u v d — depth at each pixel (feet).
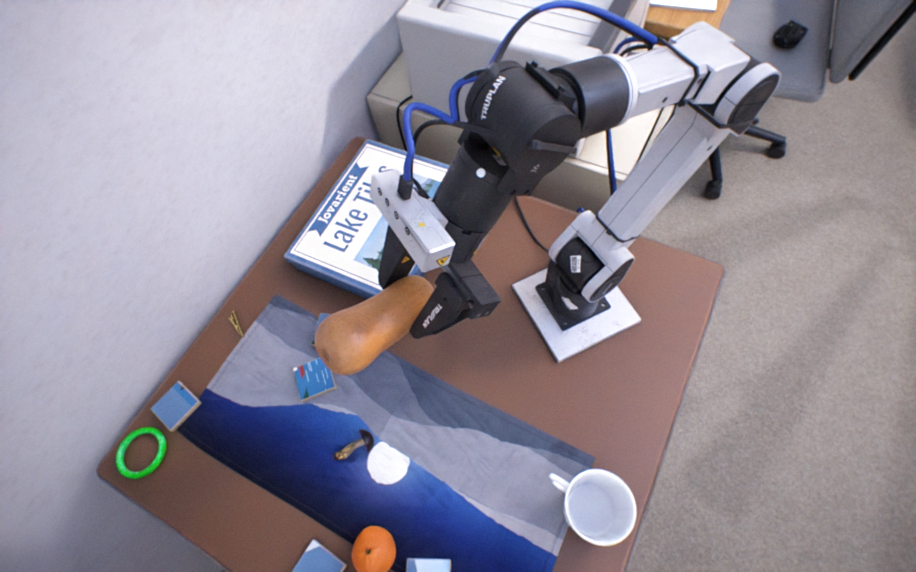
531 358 2.563
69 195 2.037
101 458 2.709
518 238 2.907
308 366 2.621
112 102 2.047
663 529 4.171
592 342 2.530
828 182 5.590
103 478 2.494
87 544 2.858
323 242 2.827
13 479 2.296
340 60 3.205
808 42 4.522
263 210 3.100
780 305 4.978
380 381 2.579
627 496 1.986
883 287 4.964
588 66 1.221
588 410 2.415
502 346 2.608
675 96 1.403
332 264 2.752
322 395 2.573
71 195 2.044
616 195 2.042
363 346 1.427
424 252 1.187
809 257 5.189
